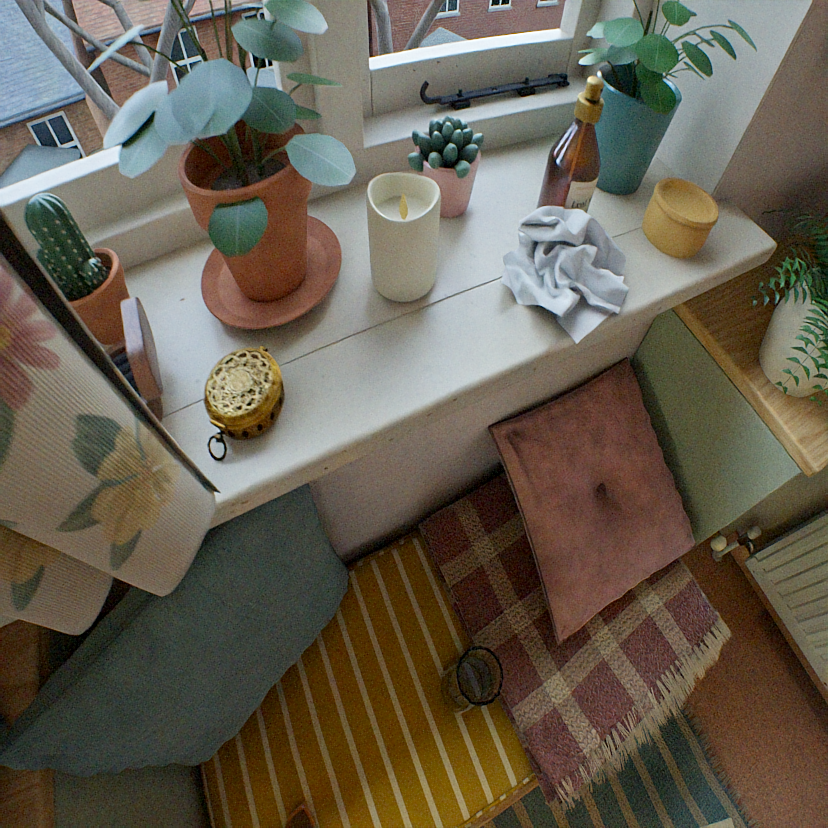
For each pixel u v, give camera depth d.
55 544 0.194
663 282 0.481
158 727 0.428
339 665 0.732
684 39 0.520
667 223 0.483
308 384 0.403
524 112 0.591
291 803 0.628
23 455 0.164
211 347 0.424
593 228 0.445
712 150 0.538
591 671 0.704
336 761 0.662
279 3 0.272
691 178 0.582
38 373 0.163
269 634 0.539
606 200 0.558
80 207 0.438
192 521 0.292
